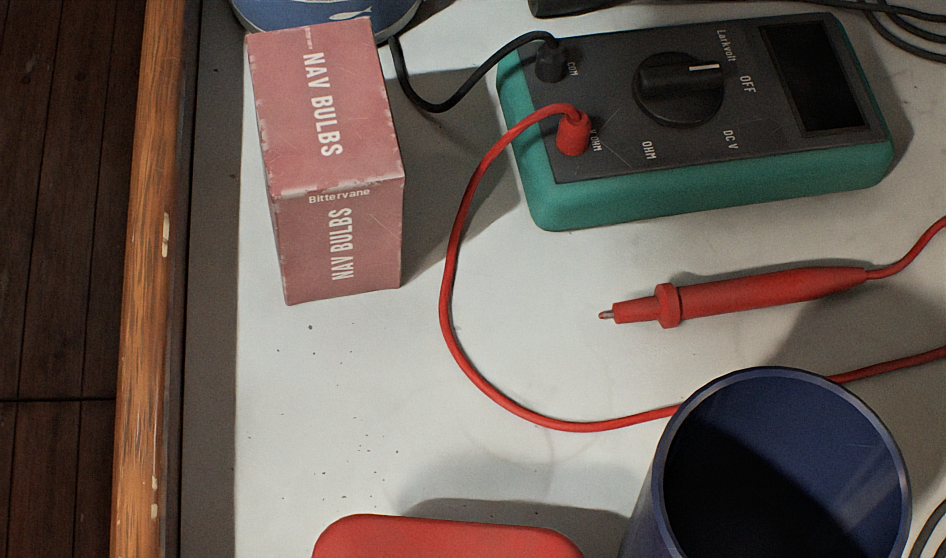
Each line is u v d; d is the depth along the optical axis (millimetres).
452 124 553
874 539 404
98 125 1552
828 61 531
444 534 426
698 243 528
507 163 544
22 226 1488
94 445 1370
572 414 494
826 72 528
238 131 550
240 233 528
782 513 472
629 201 512
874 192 541
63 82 1581
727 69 529
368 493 480
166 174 498
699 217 534
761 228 532
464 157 545
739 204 529
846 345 508
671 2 586
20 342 1422
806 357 506
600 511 477
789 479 454
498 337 508
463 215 523
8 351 1417
